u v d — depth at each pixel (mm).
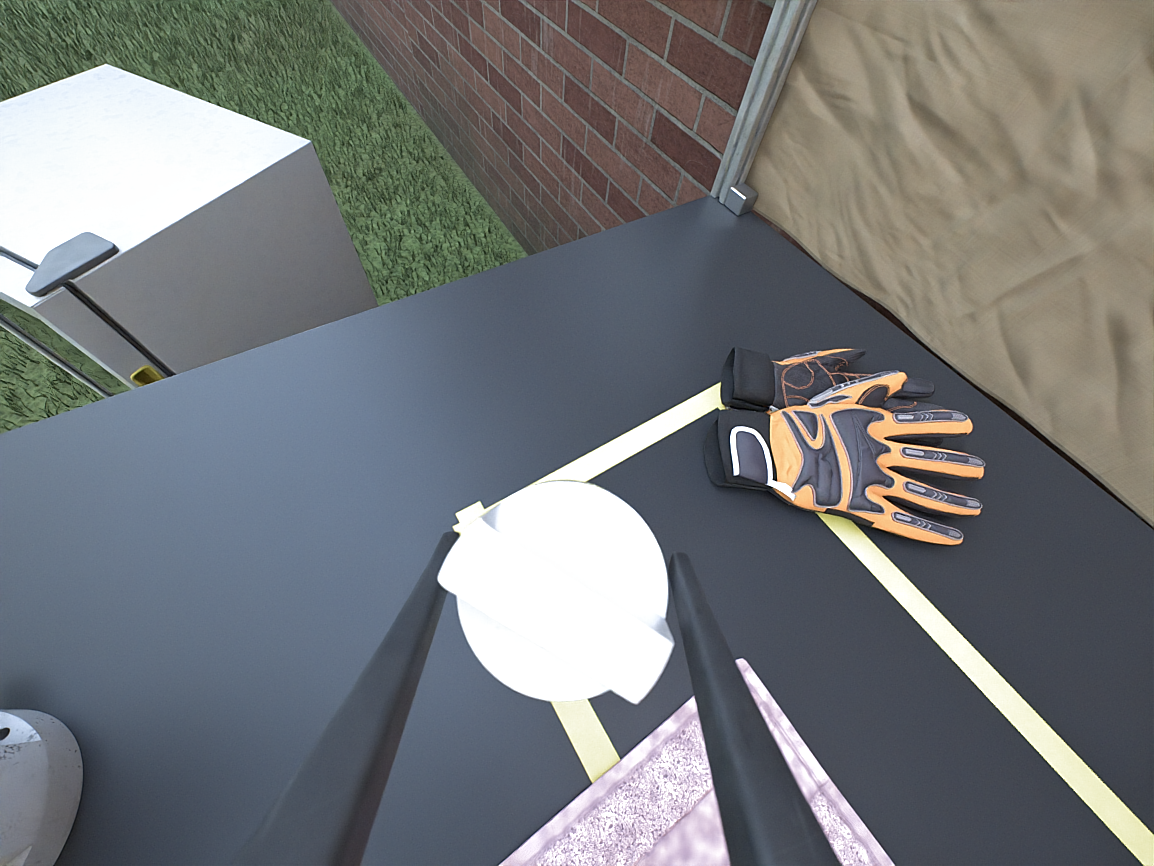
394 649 75
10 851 234
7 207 604
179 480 375
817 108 518
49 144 684
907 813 294
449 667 318
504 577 79
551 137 1378
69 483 367
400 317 487
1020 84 377
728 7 739
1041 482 437
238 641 317
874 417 399
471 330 485
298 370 441
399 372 449
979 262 451
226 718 294
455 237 1911
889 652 345
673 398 457
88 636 312
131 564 338
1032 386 458
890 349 516
